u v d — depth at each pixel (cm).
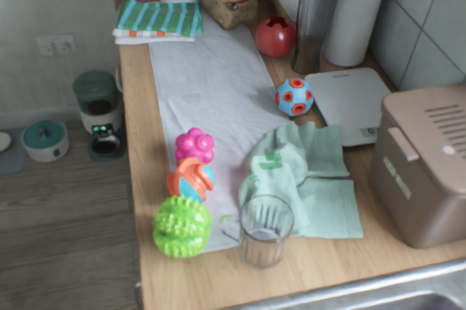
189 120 90.4
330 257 70.4
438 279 68.2
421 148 62.5
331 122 88.9
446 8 80.3
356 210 76.4
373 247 71.9
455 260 70.3
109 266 167.5
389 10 98.1
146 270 67.8
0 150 203.7
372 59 107.1
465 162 61.0
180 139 77.9
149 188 78.5
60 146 199.1
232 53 106.7
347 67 104.5
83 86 189.4
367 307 65.9
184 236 63.8
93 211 184.0
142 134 87.4
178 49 107.0
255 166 76.7
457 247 72.4
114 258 169.8
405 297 66.6
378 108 92.3
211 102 94.4
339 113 90.8
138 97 94.8
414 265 69.9
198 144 77.1
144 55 105.1
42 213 182.5
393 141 68.7
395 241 72.8
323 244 71.9
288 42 100.4
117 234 176.9
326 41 104.7
